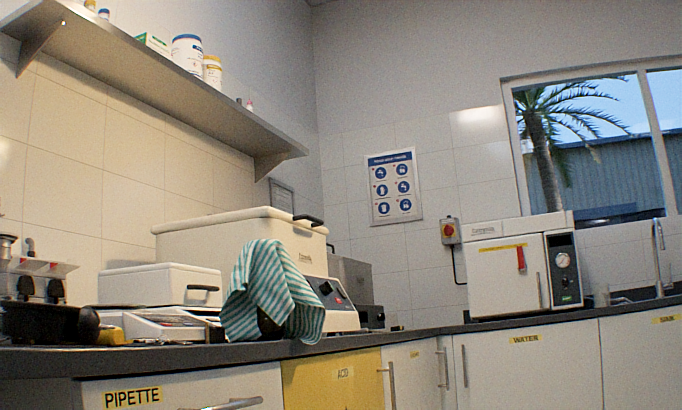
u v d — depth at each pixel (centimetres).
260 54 265.6
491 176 286.3
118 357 58.6
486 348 216.3
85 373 53.3
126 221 163.0
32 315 61.3
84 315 65.4
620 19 272.3
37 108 131.6
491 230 227.7
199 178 204.0
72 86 145.2
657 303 194.0
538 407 205.4
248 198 237.1
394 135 307.9
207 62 185.1
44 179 132.7
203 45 216.9
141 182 172.0
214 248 144.7
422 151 301.1
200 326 94.5
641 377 192.7
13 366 44.3
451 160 294.9
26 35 123.3
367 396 135.9
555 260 216.0
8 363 43.8
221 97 182.9
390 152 306.0
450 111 299.3
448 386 209.3
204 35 218.3
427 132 301.7
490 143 288.9
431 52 308.0
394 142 307.3
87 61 143.9
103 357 56.3
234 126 206.8
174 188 188.6
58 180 137.7
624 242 257.8
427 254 292.0
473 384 215.8
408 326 289.8
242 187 233.5
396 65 314.1
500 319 273.0
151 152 178.6
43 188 132.1
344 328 155.8
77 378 55.5
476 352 217.4
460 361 219.0
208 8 223.0
